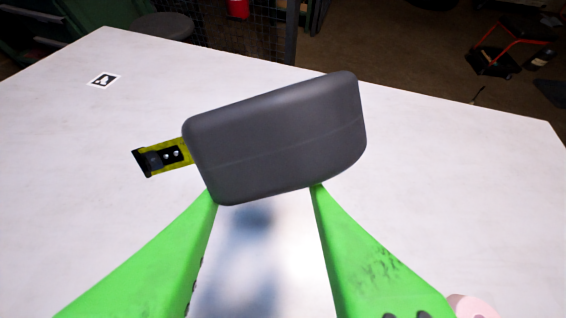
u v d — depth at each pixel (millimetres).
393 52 2069
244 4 986
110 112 443
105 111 444
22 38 1580
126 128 419
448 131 458
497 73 1934
